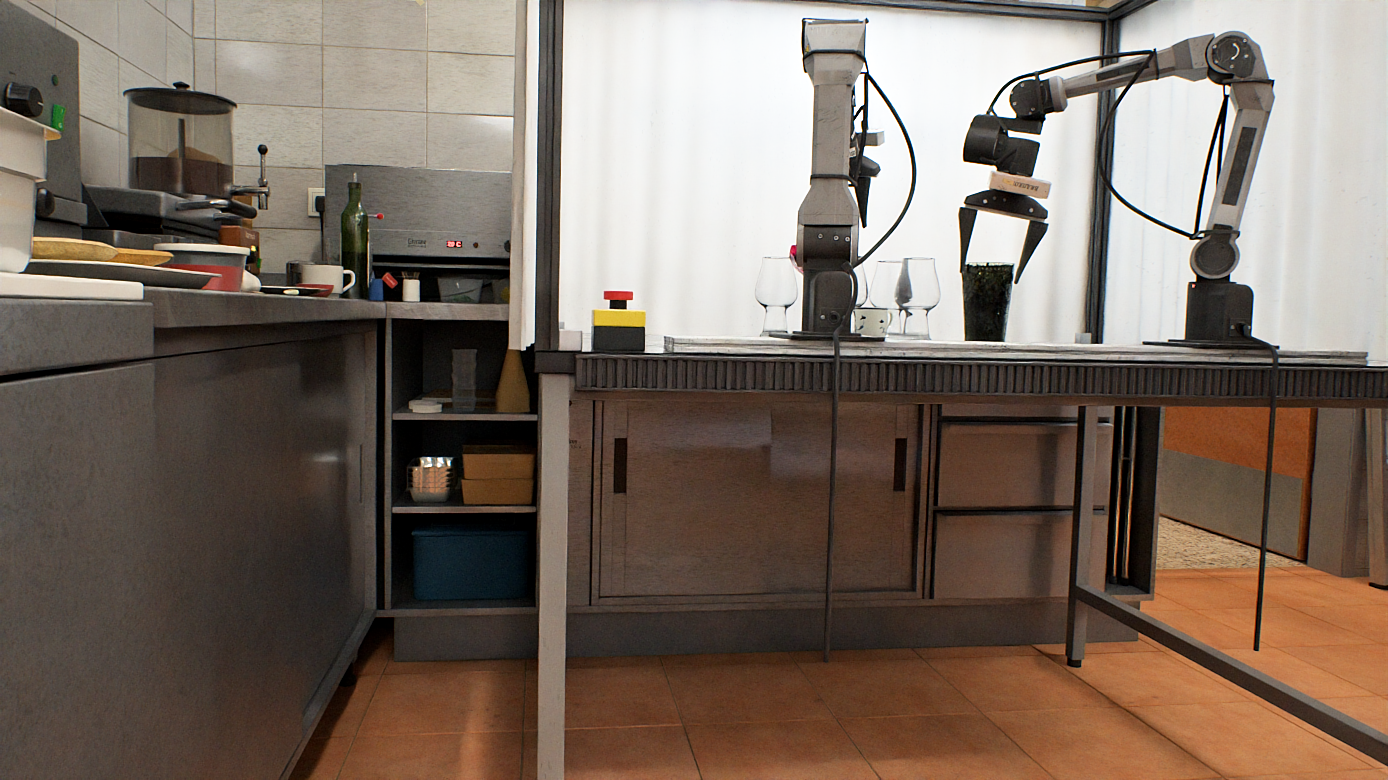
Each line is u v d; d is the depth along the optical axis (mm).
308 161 2827
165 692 992
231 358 1193
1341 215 1720
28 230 646
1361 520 3417
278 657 1427
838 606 2499
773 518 2484
